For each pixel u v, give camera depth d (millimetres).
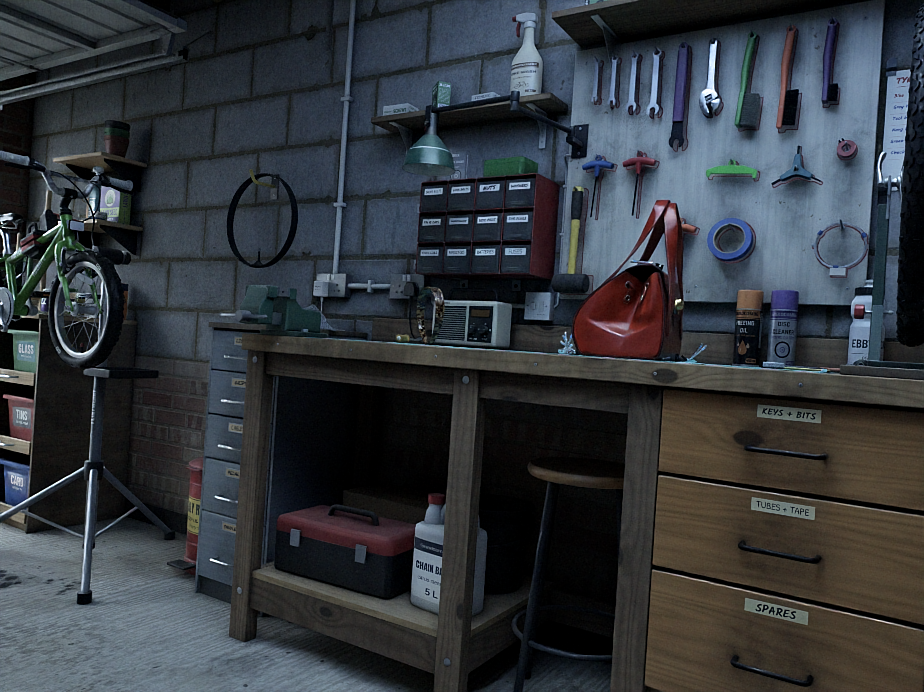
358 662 2042
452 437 1764
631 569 1517
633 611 1512
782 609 1359
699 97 2027
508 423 2355
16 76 3598
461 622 1732
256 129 3036
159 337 3331
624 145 2138
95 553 2846
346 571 2019
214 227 3156
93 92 3684
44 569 2629
